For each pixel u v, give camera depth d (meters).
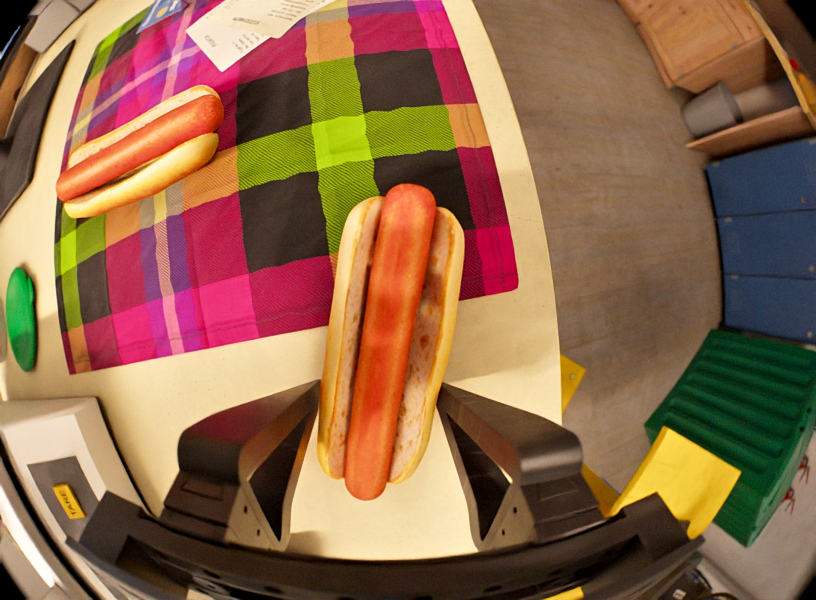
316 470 0.151
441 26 0.133
